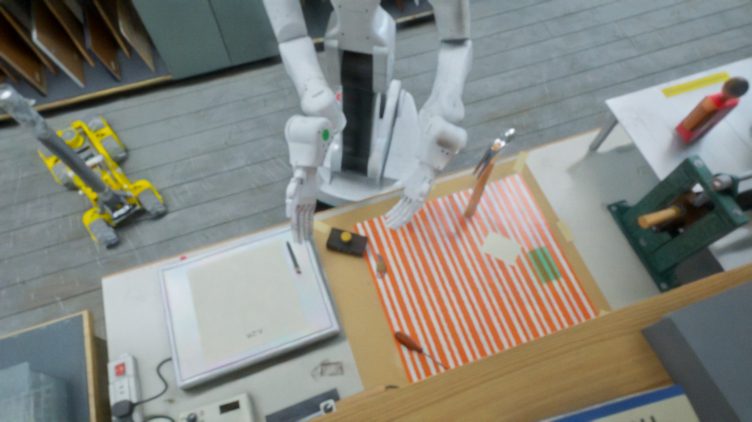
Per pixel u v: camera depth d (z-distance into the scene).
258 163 2.461
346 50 1.558
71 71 2.425
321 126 1.123
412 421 0.582
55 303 2.141
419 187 1.191
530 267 1.261
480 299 1.223
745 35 2.841
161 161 2.465
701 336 0.553
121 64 2.585
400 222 1.197
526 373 0.607
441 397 0.594
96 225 2.167
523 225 1.314
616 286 1.240
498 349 1.168
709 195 1.018
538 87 2.677
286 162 2.463
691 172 1.045
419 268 1.260
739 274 0.665
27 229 2.299
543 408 0.589
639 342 0.624
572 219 1.323
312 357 1.161
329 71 1.569
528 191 1.360
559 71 2.727
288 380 1.138
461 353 1.164
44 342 1.175
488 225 1.314
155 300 1.224
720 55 2.775
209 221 2.316
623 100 1.286
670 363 0.595
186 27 2.319
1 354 1.163
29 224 2.310
